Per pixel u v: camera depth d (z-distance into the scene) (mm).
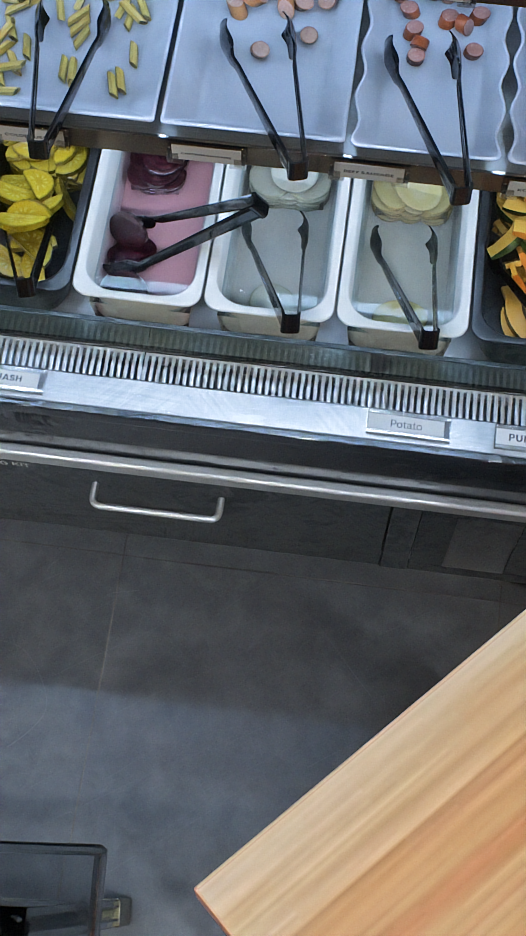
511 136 1600
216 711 2115
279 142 1512
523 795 1169
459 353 1801
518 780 1174
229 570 2209
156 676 2138
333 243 1756
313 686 2131
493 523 1930
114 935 1981
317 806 1165
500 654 1219
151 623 2173
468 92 1620
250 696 2125
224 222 1708
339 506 1936
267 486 1856
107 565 2213
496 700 1202
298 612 2180
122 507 1956
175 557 2218
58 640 2161
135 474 1878
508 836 1155
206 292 1722
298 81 1572
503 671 1213
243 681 2134
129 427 1787
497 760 1181
